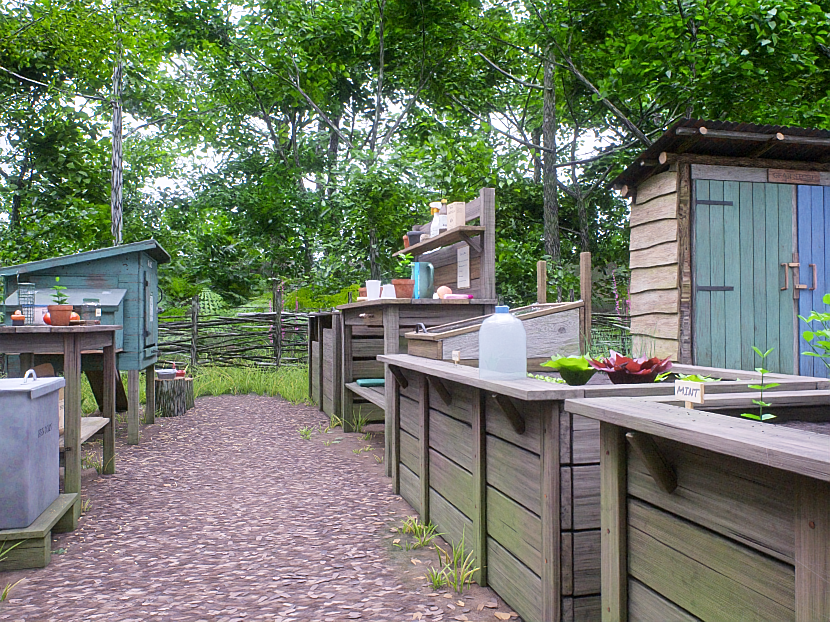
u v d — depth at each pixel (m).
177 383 5.527
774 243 5.709
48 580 2.014
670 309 5.598
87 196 26.001
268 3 14.124
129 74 26.031
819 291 5.819
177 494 3.018
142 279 4.351
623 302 9.646
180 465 3.617
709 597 1.036
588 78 26.909
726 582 1.000
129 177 29.145
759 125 5.388
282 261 13.325
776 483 0.907
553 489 1.505
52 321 2.685
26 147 22.943
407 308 3.380
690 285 5.545
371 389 4.336
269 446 4.159
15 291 4.014
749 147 5.715
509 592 1.798
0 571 2.081
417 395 2.701
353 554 2.229
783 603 0.896
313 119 29.190
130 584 1.978
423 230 4.694
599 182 24.549
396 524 2.553
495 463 1.888
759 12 10.285
